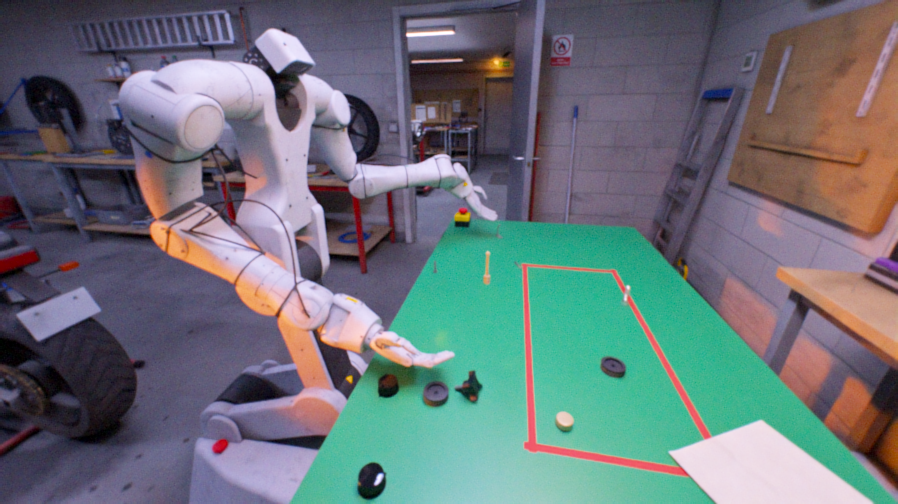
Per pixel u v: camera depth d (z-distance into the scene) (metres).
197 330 2.170
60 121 3.814
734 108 2.031
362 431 0.597
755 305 1.780
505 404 0.648
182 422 1.535
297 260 0.833
